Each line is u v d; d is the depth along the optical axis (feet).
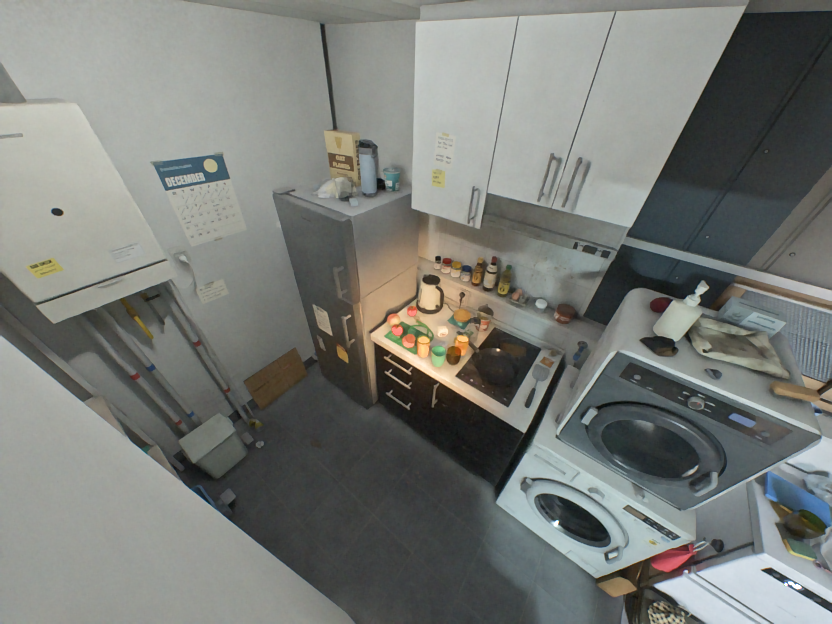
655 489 3.597
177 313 4.936
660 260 4.185
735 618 4.046
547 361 5.306
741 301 3.267
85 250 3.425
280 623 0.900
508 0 3.071
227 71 4.381
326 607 2.472
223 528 1.188
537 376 5.044
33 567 0.282
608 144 3.097
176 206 4.554
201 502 1.181
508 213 4.202
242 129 4.846
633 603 4.800
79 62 3.289
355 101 5.936
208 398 6.379
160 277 4.139
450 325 6.015
